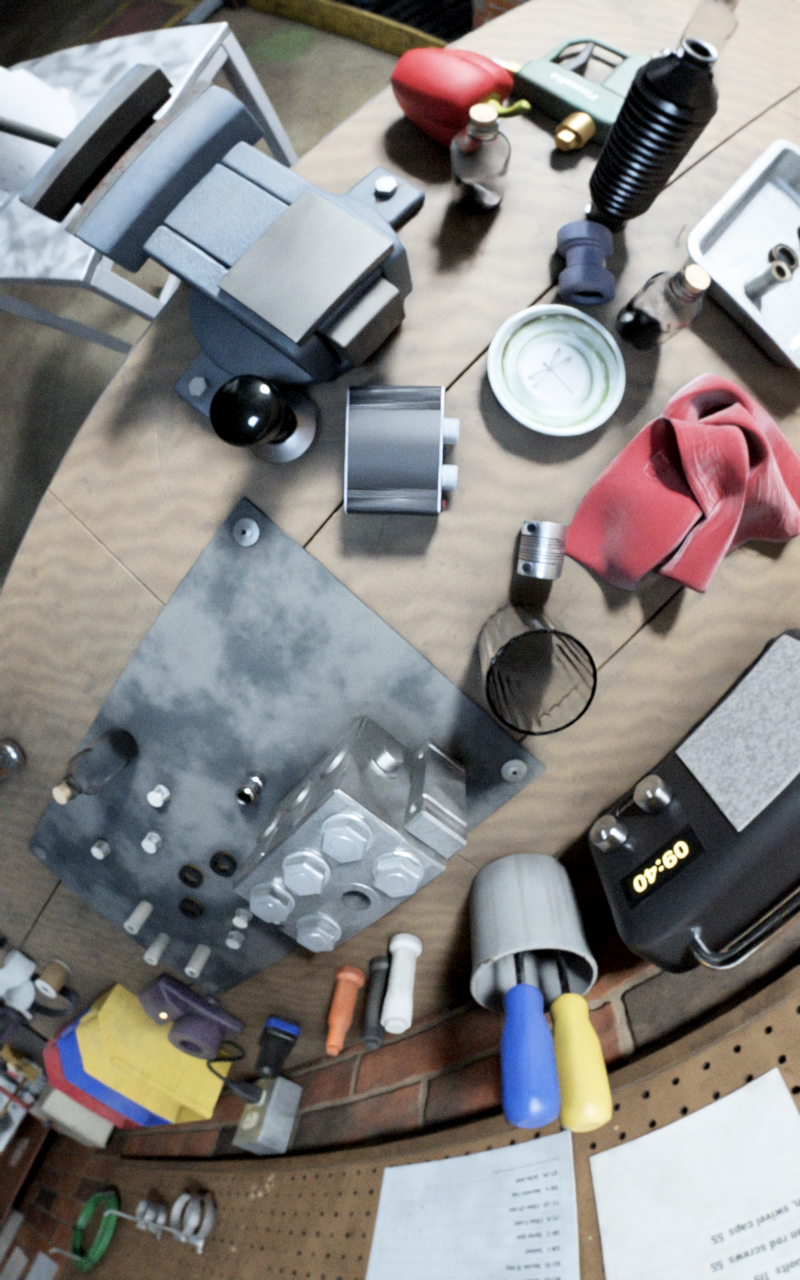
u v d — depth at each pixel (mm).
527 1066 231
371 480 310
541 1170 230
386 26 658
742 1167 139
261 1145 434
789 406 286
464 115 210
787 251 235
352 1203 294
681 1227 128
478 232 280
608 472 309
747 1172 134
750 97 187
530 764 393
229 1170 425
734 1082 195
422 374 320
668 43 180
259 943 500
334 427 337
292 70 818
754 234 242
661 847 297
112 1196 453
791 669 284
